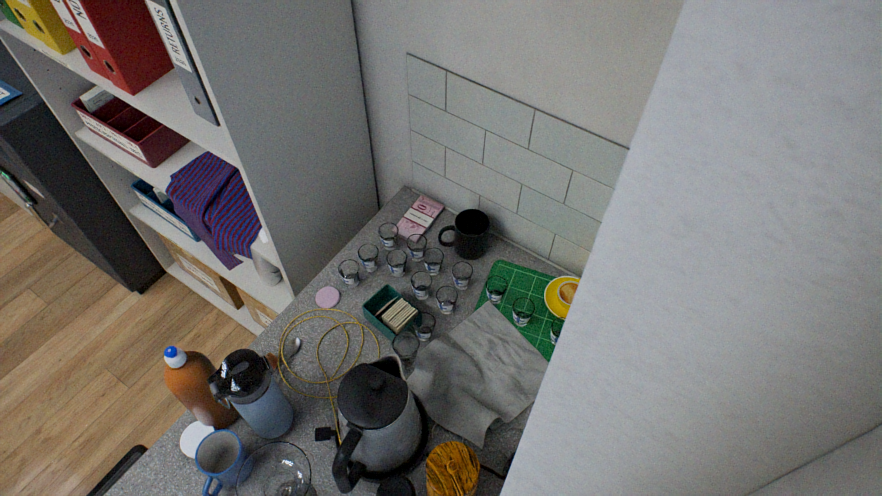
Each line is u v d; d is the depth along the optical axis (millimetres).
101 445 2001
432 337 1246
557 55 958
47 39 1336
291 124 1171
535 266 1356
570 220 1218
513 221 1340
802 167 122
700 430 217
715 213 144
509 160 1201
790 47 107
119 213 2071
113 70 1273
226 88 983
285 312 1282
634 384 222
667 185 146
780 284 147
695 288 166
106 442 2007
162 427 2038
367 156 1485
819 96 110
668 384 208
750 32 110
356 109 1343
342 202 1487
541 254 1365
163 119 1220
